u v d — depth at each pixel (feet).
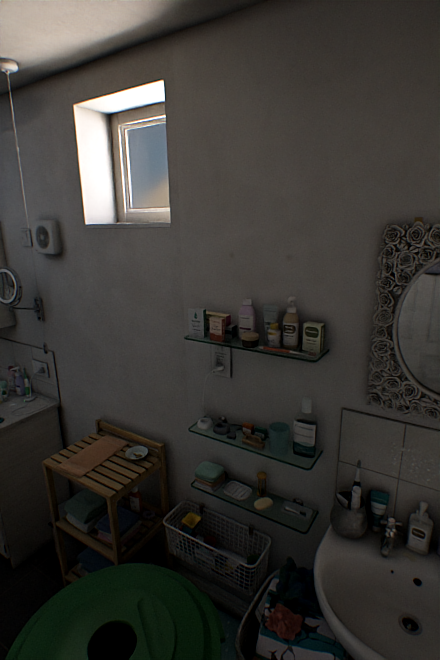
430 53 3.086
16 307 6.889
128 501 6.426
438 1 2.976
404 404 3.777
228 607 6.024
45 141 5.804
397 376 3.770
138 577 4.038
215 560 5.267
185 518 5.629
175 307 5.196
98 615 3.606
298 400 4.521
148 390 5.883
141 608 3.691
